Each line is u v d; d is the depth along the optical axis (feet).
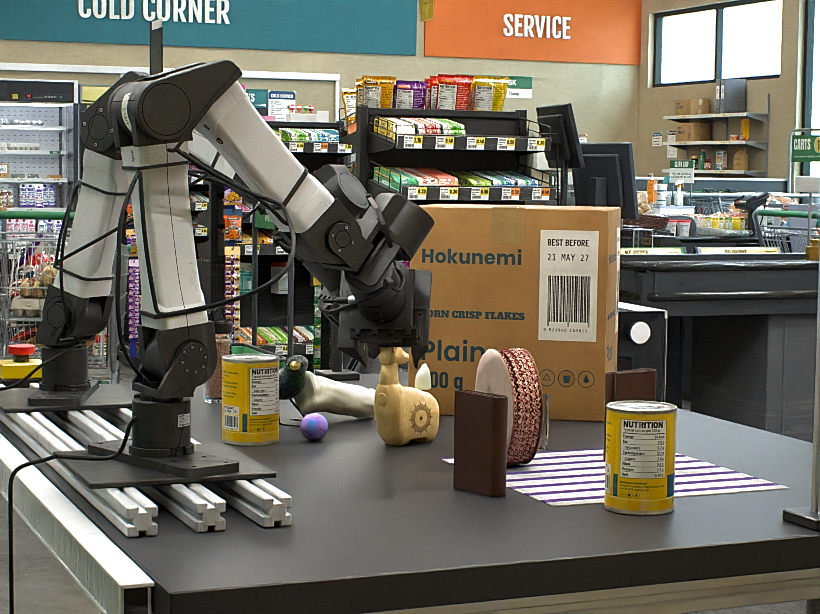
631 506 5.609
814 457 5.496
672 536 5.293
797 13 53.233
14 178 52.346
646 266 18.467
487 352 6.541
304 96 57.705
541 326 7.700
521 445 6.346
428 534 5.278
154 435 5.731
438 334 7.804
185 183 5.718
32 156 53.908
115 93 5.766
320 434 7.016
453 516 5.557
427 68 59.367
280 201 5.914
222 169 6.848
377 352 6.906
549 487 6.070
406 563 4.886
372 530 5.325
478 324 7.757
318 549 5.050
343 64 58.151
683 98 59.757
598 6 61.655
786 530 5.400
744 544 5.235
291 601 4.654
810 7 53.107
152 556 4.928
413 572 4.795
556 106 20.315
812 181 21.312
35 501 5.893
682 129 58.216
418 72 59.248
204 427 7.374
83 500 5.734
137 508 5.165
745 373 19.717
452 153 20.442
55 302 7.318
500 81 20.793
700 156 57.666
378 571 4.784
